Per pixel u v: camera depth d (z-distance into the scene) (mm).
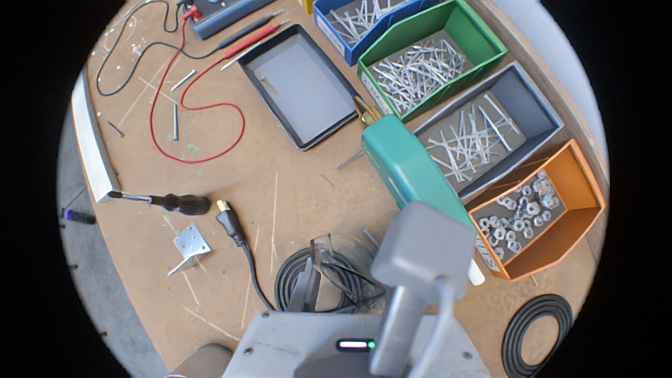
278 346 101
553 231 298
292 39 356
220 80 361
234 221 312
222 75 362
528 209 291
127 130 353
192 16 343
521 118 318
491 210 320
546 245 282
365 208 327
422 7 312
